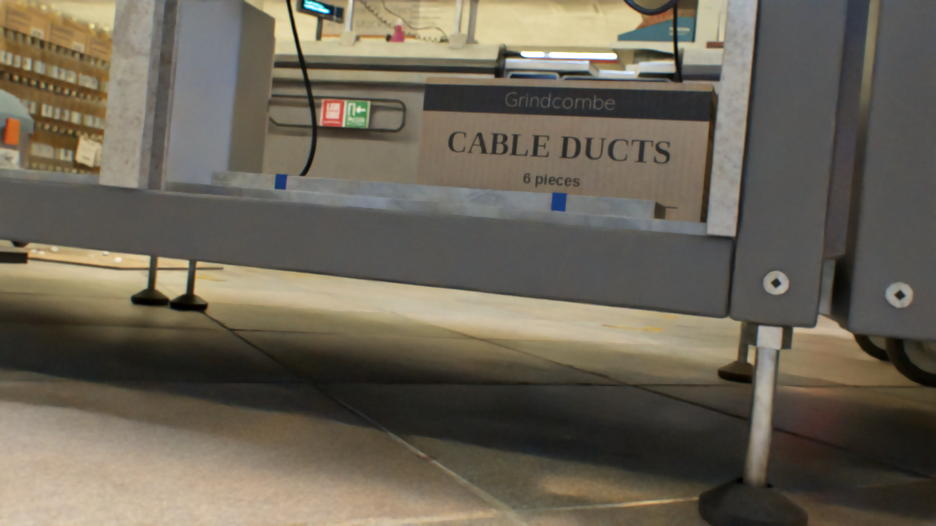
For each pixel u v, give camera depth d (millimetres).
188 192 538
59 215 522
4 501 349
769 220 398
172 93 520
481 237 442
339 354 870
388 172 3595
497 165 753
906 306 381
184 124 1045
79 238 517
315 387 683
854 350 1544
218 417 536
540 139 740
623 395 779
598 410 689
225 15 1032
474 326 1314
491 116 756
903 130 383
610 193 719
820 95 393
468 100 764
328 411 586
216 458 443
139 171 498
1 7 5874
